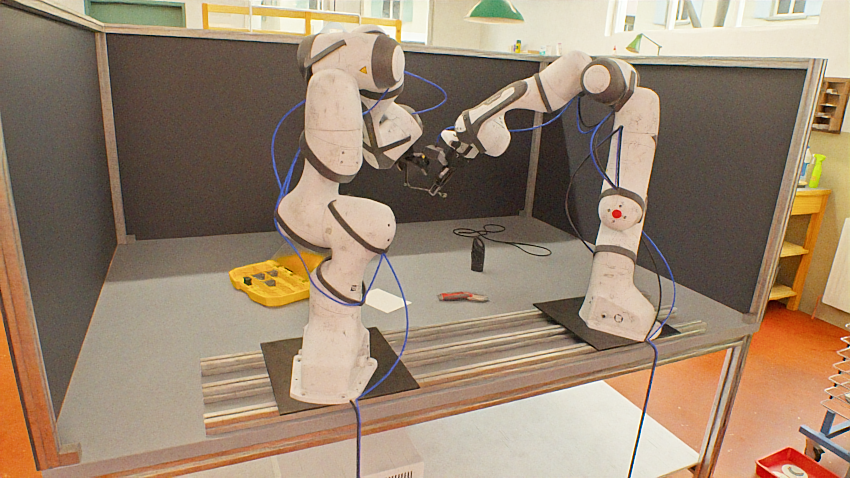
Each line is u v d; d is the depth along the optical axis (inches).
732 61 63.68
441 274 73.35
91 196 60.02
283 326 56.10
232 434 39.15
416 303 63.70
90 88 63.54
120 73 72.08
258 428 40.03
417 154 63.13
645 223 79.77
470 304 64.30
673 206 74.76
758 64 60.41
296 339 50.70
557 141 97.62
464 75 93.27
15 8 35.85
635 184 51.84
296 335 54.40
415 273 73.16
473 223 99.48
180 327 54.42
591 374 54.57
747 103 63.30
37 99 40.42
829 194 138.30
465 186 99.99
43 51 42.84
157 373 46.12
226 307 59.58
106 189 70.85
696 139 70.41
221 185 82.07
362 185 91.59
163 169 77.98
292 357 47.51
